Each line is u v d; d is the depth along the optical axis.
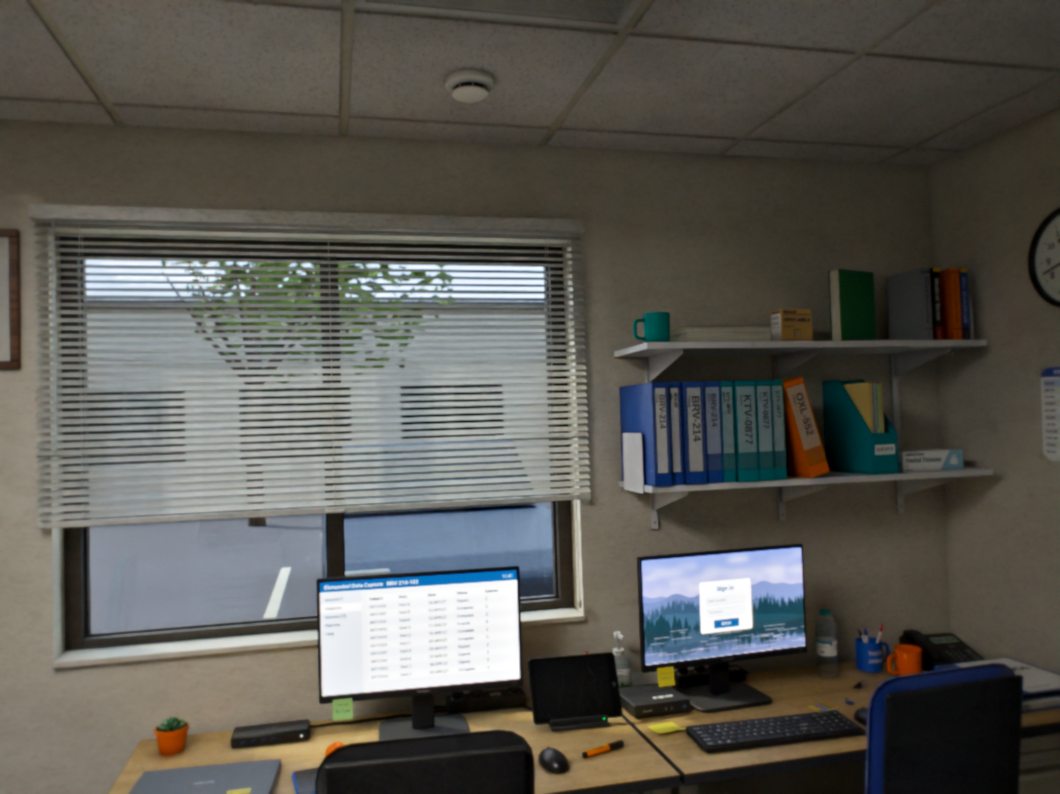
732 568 2.424
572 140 2.563
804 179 2.836
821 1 1.749
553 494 2.566
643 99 2.252
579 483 2.573
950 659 2.643
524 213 2.600
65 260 2.379
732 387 2.417
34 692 2.229
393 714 2.395
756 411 2.428
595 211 2.655
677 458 2.368
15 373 2.248
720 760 2.003
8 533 2.229
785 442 2.541
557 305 2.586
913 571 2.877
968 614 2.818
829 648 2.601
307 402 2.382
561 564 2.687
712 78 2.127
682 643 2.370
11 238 2.240
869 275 2.715
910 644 2.715
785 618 2.468
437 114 2.315
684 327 2.436
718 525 2.712
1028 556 2.569
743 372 2.755
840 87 2.211
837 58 2.030
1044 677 2.389
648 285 2.688
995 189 2.663
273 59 1.940
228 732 2.292
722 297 2.747
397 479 2.436
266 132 2.426
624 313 2.665
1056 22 1.877
